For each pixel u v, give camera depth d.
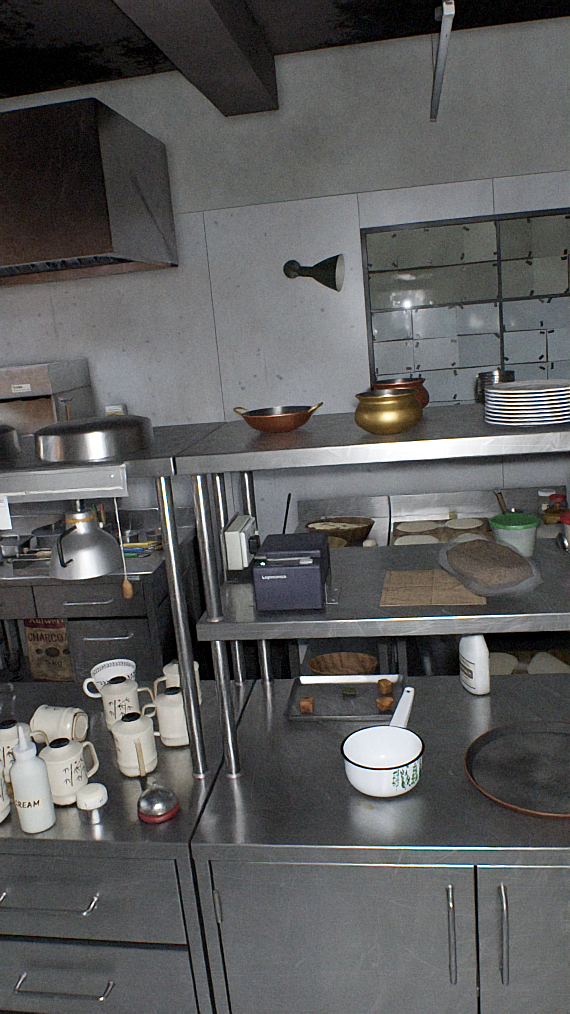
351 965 1.511
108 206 2.770
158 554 3.456
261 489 3.811
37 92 3.517
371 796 1.586
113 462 1.553
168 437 1.812
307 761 1.735
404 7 2.916
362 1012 1.535
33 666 3.724
